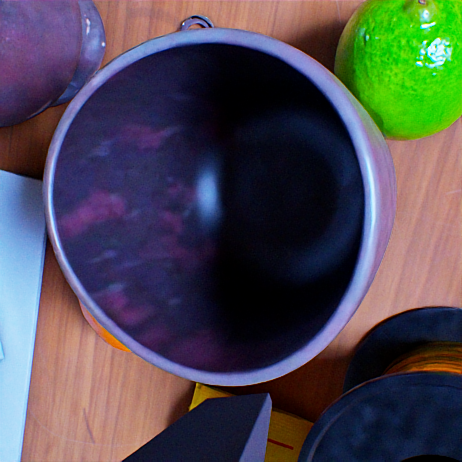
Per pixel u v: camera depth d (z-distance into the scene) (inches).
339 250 9.06
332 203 9.17
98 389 12.92
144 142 8.40
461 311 9.99
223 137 9.46
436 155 9.97
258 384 11.58
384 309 10.56
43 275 13.09
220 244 9.66
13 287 13.26
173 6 11.31
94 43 11.53
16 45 8.69
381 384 7.35
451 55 7.79
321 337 6.09
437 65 7.80
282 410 11.28
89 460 13.22
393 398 7.37
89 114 7.03
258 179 9.56
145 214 8.75
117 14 11.74
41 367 13.40
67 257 7.10
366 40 8.05
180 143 9.14
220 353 7.20
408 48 7.78
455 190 9.92
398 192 10.25
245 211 9.69
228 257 9.59
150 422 12.55
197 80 7.77
